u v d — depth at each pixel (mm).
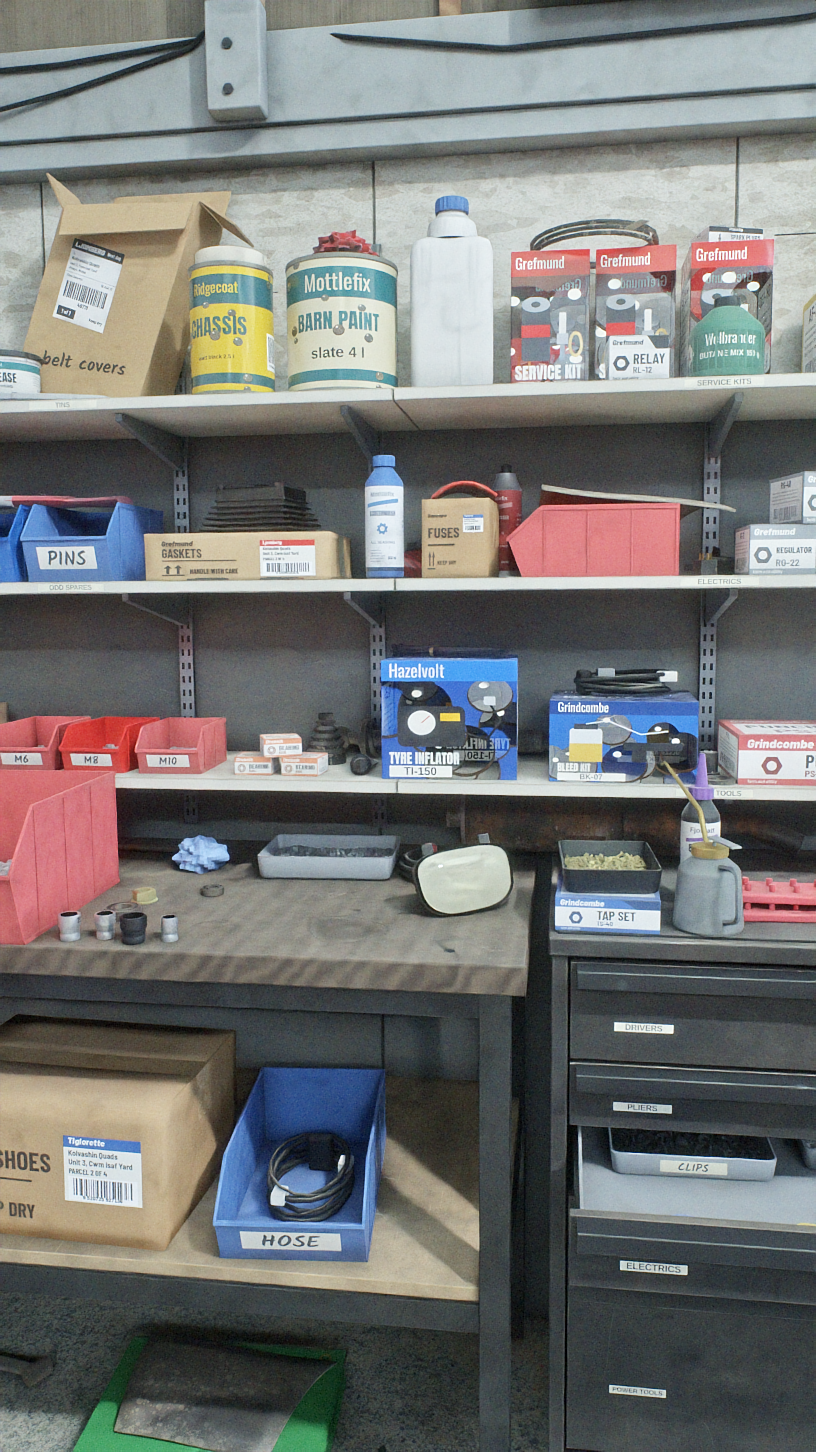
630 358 1552
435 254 1600
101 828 1662
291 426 1827
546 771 1736
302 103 1790
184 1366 1792
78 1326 2038
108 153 1856
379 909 1565
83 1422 1801
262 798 2009
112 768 1749
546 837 1799
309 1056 2054
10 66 1851
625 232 1610
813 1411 1427
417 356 1619
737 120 1710
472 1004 1361
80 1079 1583
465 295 1603
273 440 1930
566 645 1899
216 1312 2075
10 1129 1517
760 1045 1382
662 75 1707
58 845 1515
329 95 1782
